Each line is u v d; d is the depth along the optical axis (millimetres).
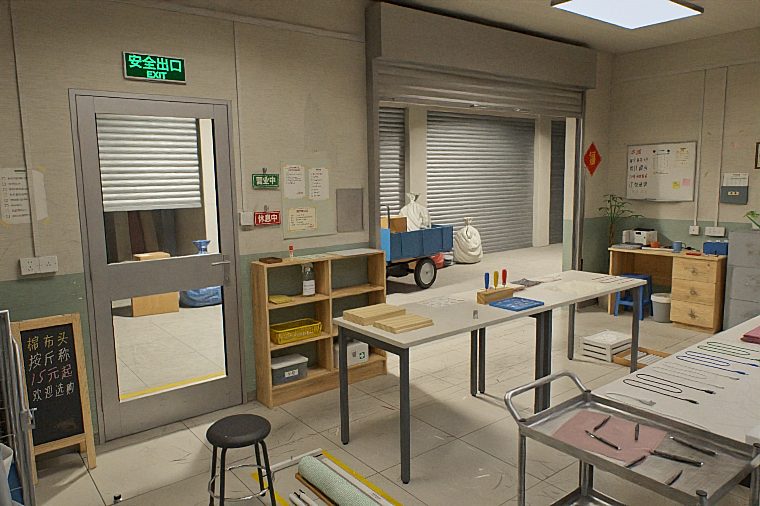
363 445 3262
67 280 3142
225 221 3686
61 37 3014
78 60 3074
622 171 6400
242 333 3833
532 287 3969
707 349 2529
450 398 3924
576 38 5544
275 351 4011
